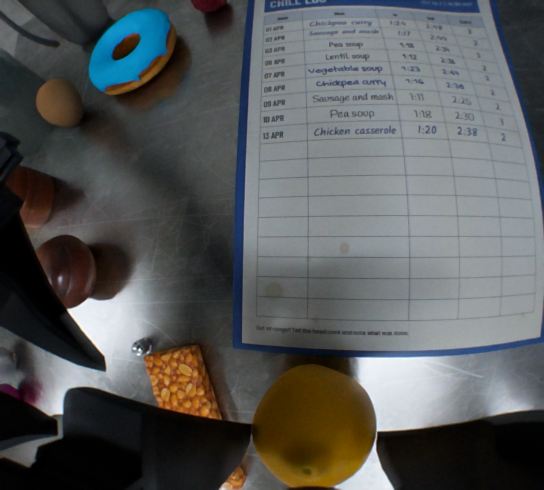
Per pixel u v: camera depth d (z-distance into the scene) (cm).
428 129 14.1
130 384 17.8
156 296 17.7
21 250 8.3
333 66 15.6
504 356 12.4
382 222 14.4
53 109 17.1
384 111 14.7
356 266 14.5
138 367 17.8
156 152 18.7
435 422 13.1
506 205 12.7
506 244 12.6
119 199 19.1
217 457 7.3
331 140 15.3
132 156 19.2
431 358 13.6
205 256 17.1
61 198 20.9
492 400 12.2
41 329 7.1
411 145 14.3
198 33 19.0
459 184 13.5
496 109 13.0
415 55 14.4
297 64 16.2
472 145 13.4
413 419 13.4
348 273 14.6
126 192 19.0
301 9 16.5
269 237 15.7
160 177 18.4
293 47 16.4
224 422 8.1
